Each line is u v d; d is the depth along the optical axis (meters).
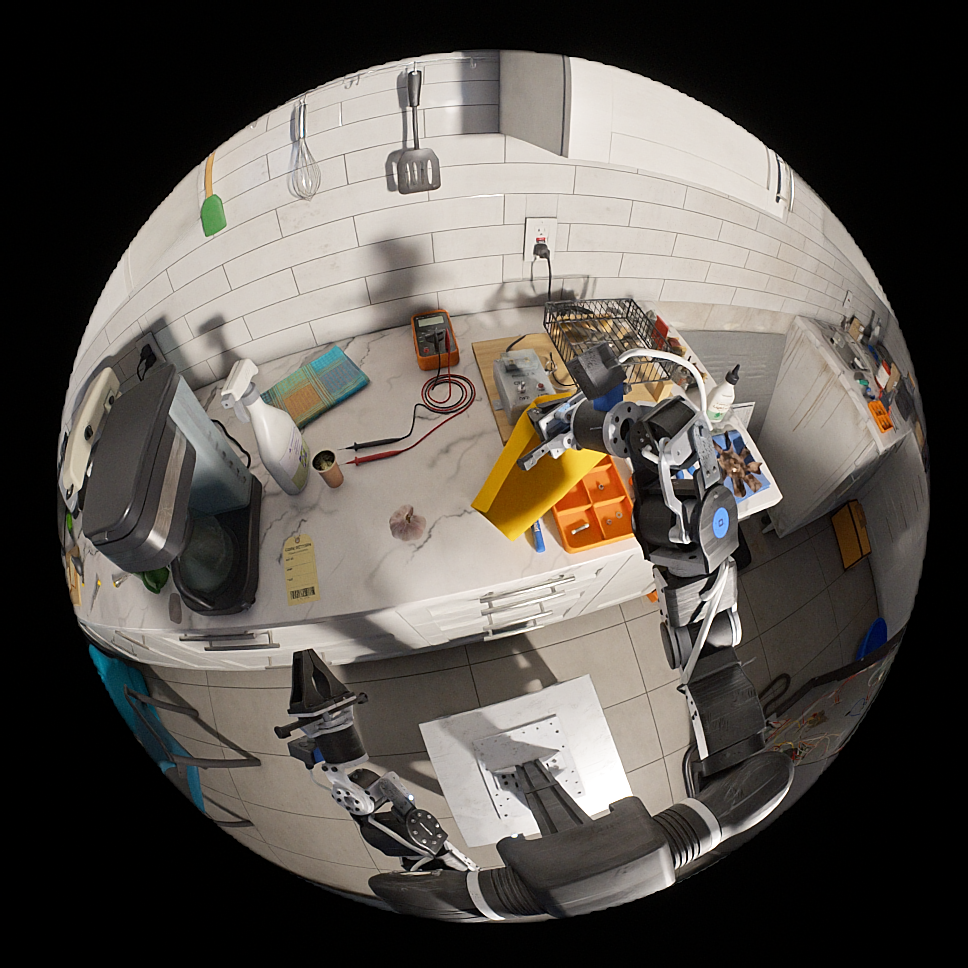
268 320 0.745
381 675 1.324
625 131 0.300
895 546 1.132
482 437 0.717
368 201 0.584
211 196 0.363
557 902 0.121
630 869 0.138
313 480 0.672
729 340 1.132
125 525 0.269
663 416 0.313
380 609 0.566
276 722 1.181
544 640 1.403
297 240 0.604
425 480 0.672
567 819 0.329
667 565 0.356
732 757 0.230
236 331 0.730
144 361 0.637
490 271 0.811
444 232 0.697
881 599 1.267
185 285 0.554
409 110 0.410
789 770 0.171
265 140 0.337
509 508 0.585
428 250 0.727
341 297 0.767
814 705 0.919
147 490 0.306
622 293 0.932
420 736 1.210
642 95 0.222
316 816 0.965
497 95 0.407
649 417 0.315
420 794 1.082
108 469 0.288
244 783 0.979
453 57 0.245
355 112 0.374
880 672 0.511
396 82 0.320
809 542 1.567
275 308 0.726
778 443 1.400
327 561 0.596
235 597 0.514
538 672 1.341
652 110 0.251
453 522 0.634
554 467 0.585
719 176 0.343
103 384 0.461
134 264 0.241
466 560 0.602
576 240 0.771
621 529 0.623
